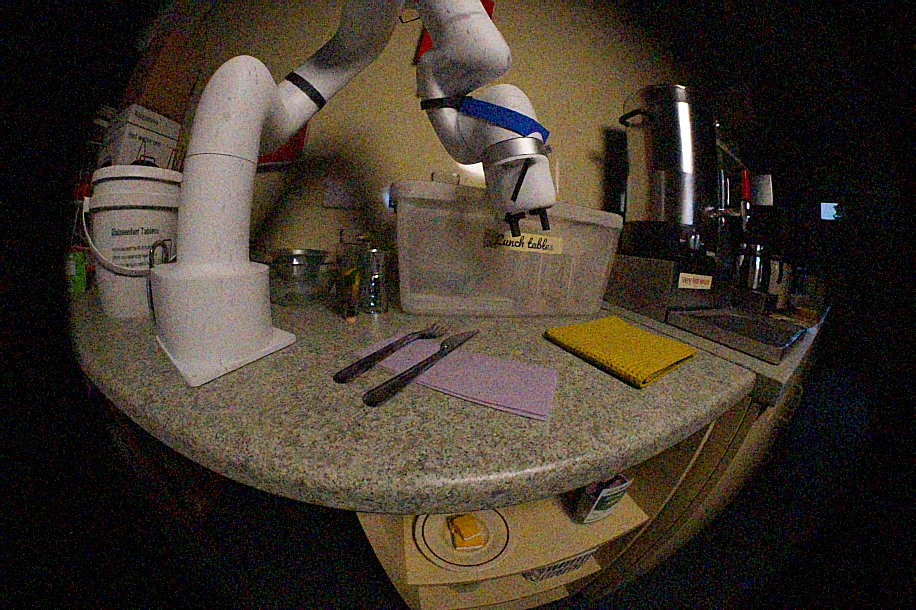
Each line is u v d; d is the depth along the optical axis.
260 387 0.130
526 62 0.633
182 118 0.351
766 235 0.500
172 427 0.054
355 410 0.142
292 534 0.395
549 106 0.669
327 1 0.434
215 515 0.259
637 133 0.526
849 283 1.450
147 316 0.128
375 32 0.218
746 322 0.410
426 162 0.612
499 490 0.105
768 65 0.850
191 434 0.060
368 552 0.451
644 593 0.257
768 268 0.501
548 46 0.640
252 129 0.142
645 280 0.484
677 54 0.787
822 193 1.999
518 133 0.250
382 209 0.602
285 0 0.377
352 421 0.130
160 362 0.088
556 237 0.394
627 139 0.581
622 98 0.728
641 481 0.301
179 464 0.202
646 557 0.224
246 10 0.325
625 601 0.251
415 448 0.120
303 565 0.294
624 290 0.545
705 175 0.431
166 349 0.101
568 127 0.692
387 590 0.320
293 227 0.547
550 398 0.178
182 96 0.283
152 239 0.135
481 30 0.208
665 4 0.746
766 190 0.450
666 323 0.423
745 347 0.250
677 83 0.796
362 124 0.556
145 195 0.109
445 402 0.171
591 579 0.281
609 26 0.681
